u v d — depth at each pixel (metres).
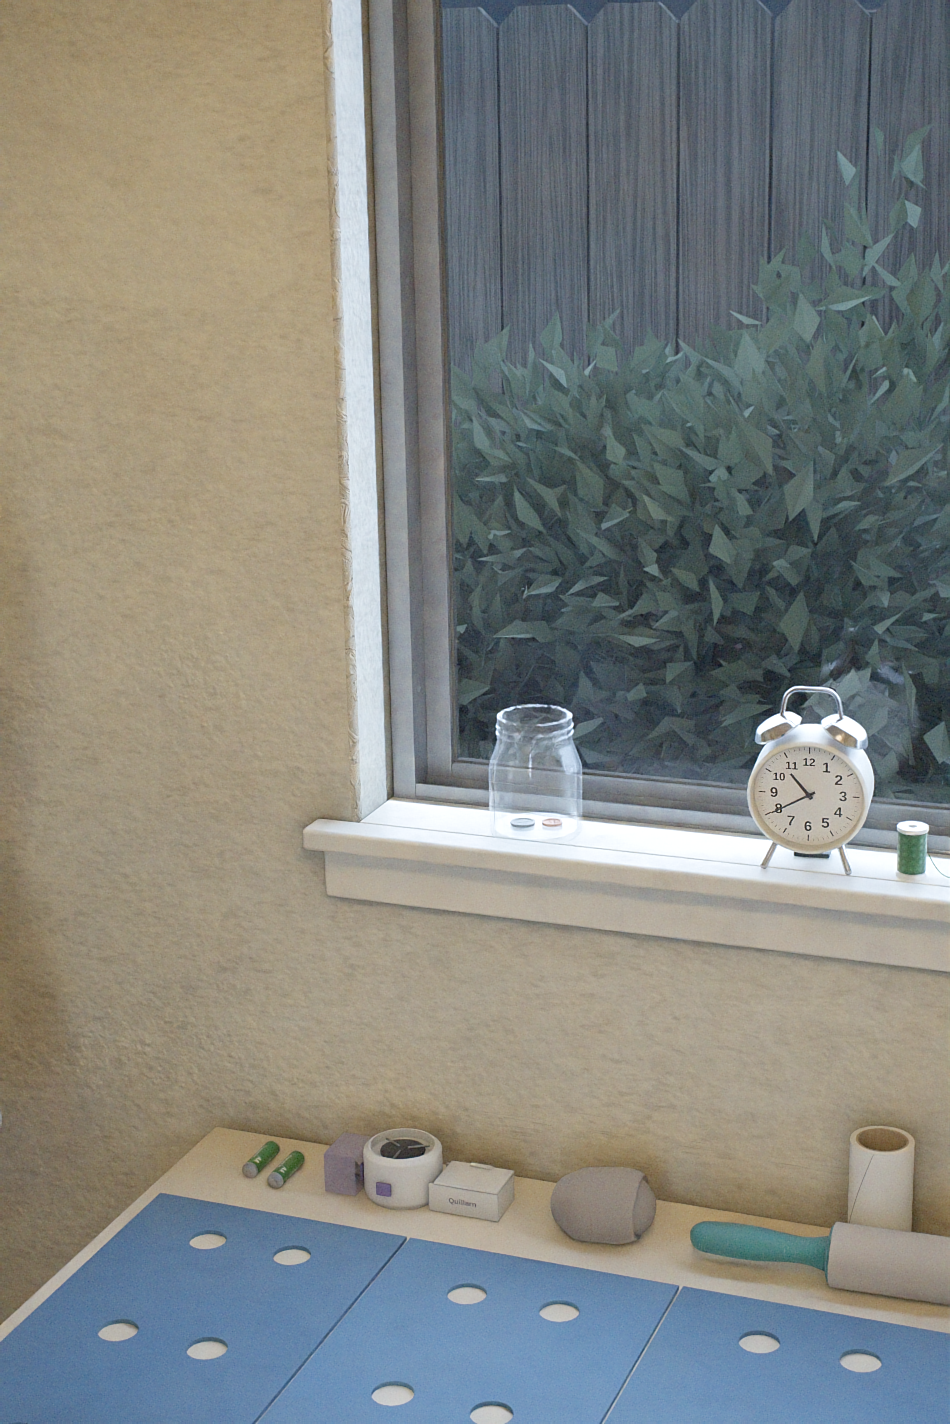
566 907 1.941
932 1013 1.857
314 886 2.042
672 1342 1.747
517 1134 2.034
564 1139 2.017
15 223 1.972
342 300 1.886
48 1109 2.222
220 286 1.917
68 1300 1.824
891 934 1.839
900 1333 1.752
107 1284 1.847
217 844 2.068
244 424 1.943
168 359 1.953
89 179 1.935
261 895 2.065
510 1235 1.918
